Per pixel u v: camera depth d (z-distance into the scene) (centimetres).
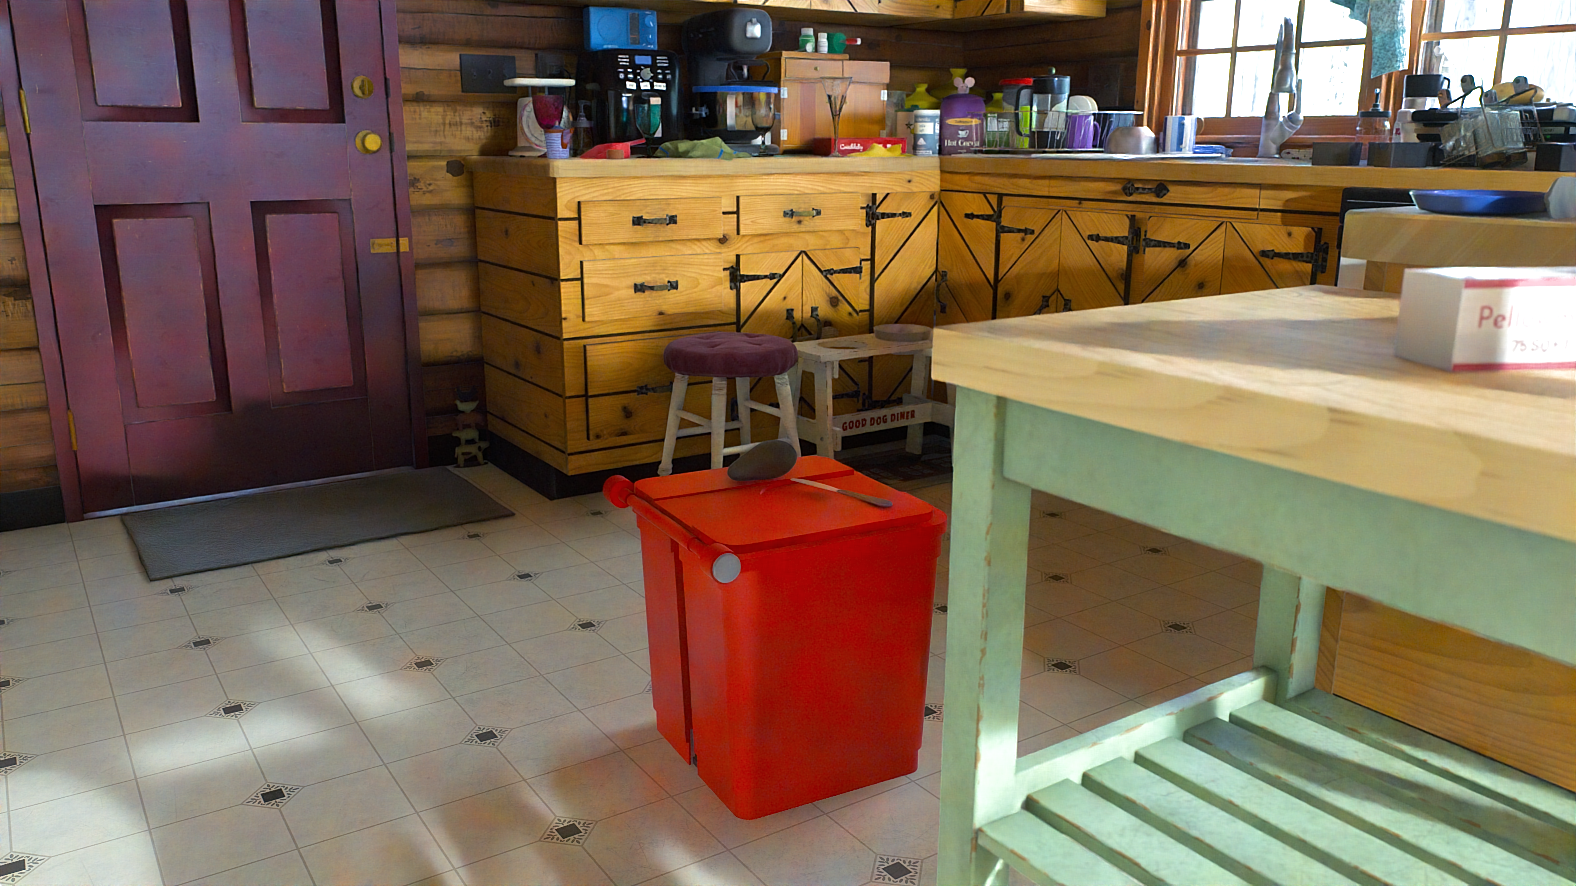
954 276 362.9
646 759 191.5
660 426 326.6
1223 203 283.8
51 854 165.8
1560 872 80.2
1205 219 288.7
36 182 287.6
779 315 340.4
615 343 313.7
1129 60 377.4
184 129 302.6
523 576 270.6
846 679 175.7
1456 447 51.2
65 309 296.3
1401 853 81.1
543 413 325.6
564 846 168.0
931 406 359.3
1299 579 101.3
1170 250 295.6
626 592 261.4
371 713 206.4
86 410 303.5
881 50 417.6
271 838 169.7
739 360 295.9
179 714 205.9
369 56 323.3
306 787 183.0
